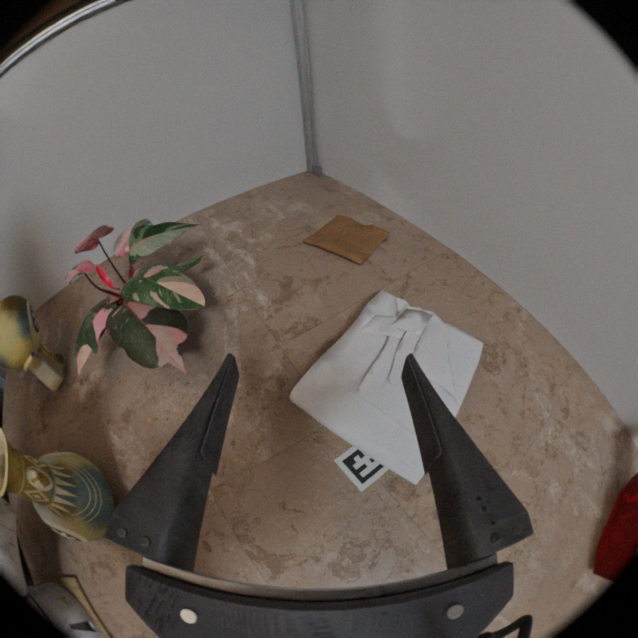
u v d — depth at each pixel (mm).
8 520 91
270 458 352
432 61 344
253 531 282
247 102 653
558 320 400
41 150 367
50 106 302
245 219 747
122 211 660
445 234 599
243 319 516
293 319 507
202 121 626
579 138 203
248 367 450
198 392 423
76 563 180
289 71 634
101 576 182
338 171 836
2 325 254
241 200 829
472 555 56
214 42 456
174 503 77
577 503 203
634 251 189
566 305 371
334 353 408
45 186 441
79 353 359
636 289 204
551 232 348
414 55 364
